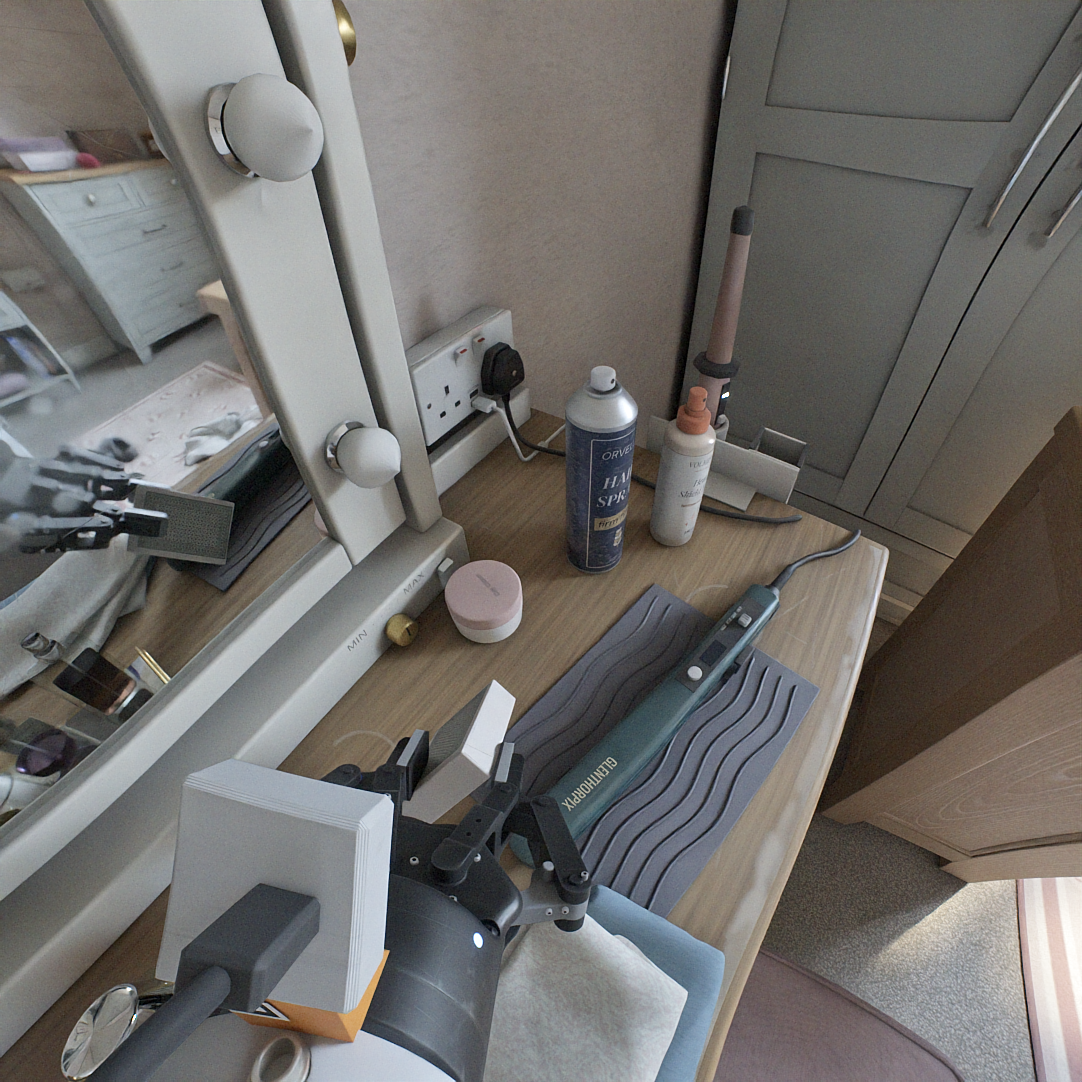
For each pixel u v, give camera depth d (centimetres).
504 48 37.8
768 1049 41.6
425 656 42.2
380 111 32.0
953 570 85.2
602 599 45.8
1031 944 78.5
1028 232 62.4
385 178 35.4
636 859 31.1
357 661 39.3
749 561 48.3
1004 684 53.6
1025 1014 73.1
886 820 85.4
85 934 24.9
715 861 30.9
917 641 91.4
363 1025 9.7
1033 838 67.1
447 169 39.9
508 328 52.3
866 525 115.3
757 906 28.7
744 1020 43.3
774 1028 42.7
